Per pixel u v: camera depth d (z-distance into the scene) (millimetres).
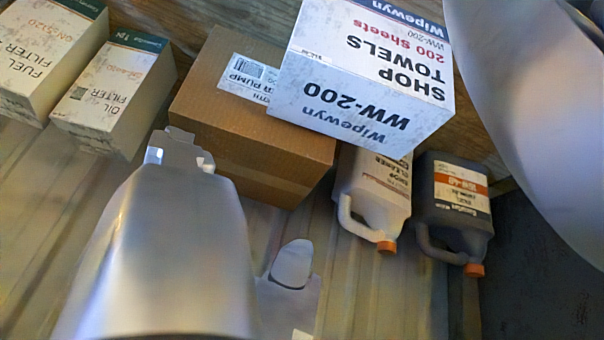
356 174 723
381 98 462
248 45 647
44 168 775
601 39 101
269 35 646
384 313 923
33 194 744
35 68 554
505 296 832
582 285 680
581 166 76
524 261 817
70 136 628
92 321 51
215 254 68
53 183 766
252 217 903
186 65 771
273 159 599
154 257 61
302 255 135
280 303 99
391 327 913
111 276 56
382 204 728
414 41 508
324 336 839
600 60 73
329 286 897
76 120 579
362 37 475
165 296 56
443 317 980
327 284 897
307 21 456
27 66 549
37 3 599
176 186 84
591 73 75
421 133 509
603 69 73
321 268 915
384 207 735
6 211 713
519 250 841
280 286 108
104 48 669
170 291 57
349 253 964
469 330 849
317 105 504
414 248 1054
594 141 73
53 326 657
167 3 630
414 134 515
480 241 757
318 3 482
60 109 585
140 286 56
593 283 663
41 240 713
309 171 610
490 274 896
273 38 650
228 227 77
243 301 64
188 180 90
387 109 479
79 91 610
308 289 112
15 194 732
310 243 156
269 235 901
